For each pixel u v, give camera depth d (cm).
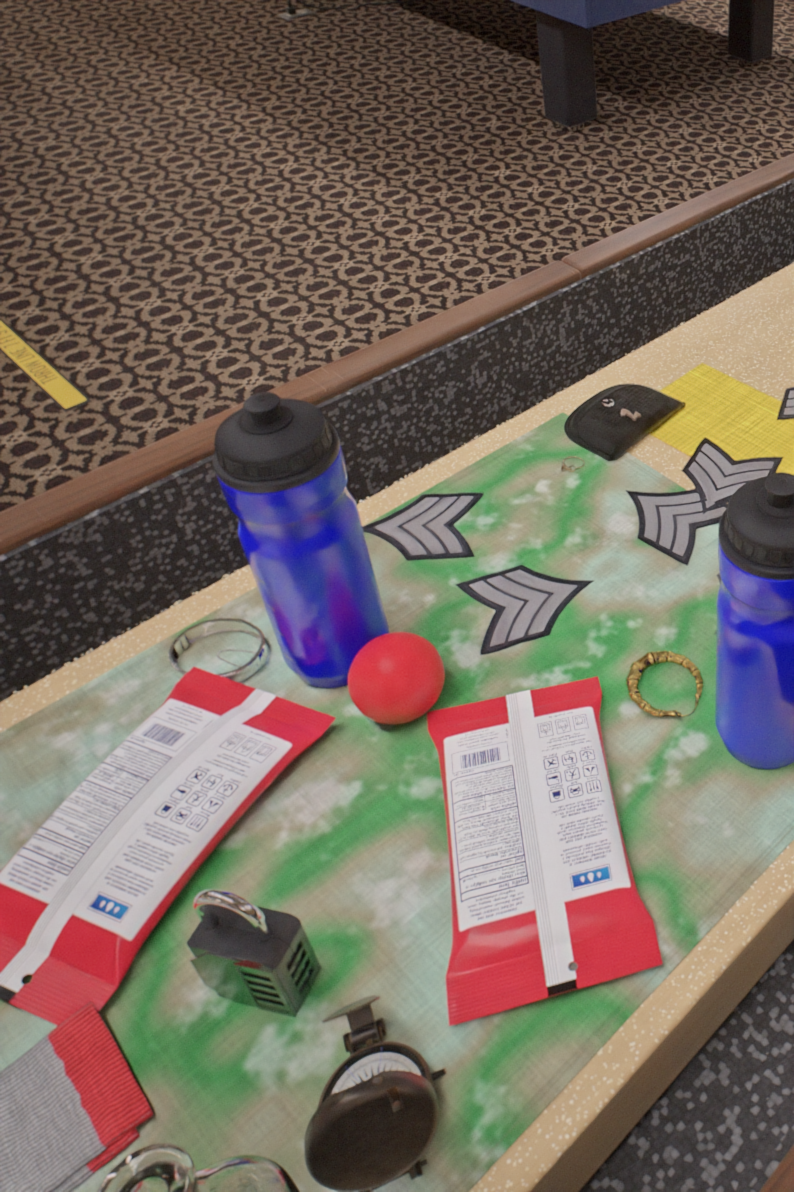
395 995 61.3
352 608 73.8
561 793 69.0
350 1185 51.2
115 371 225.3
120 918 61.8
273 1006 59.8
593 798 68.9
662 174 313.9
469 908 63.3
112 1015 59.6
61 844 64.6
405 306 251.0
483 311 109.0
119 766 68.5
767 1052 68.4
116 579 88.4
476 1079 58.1
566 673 79.8
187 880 64.5
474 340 107.8
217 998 60.6
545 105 330.8
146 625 81.3
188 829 65.5
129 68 354.3
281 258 264.9
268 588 70.7
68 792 70.0
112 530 86.2
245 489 65.0
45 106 327.2
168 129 319.3
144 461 88.4
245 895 65.3
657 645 82.4
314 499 67.1
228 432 65.4
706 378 110.1
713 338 116.4
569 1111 57.3
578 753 71.6
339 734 74.6
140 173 296.2
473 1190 54.2
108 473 87.0
